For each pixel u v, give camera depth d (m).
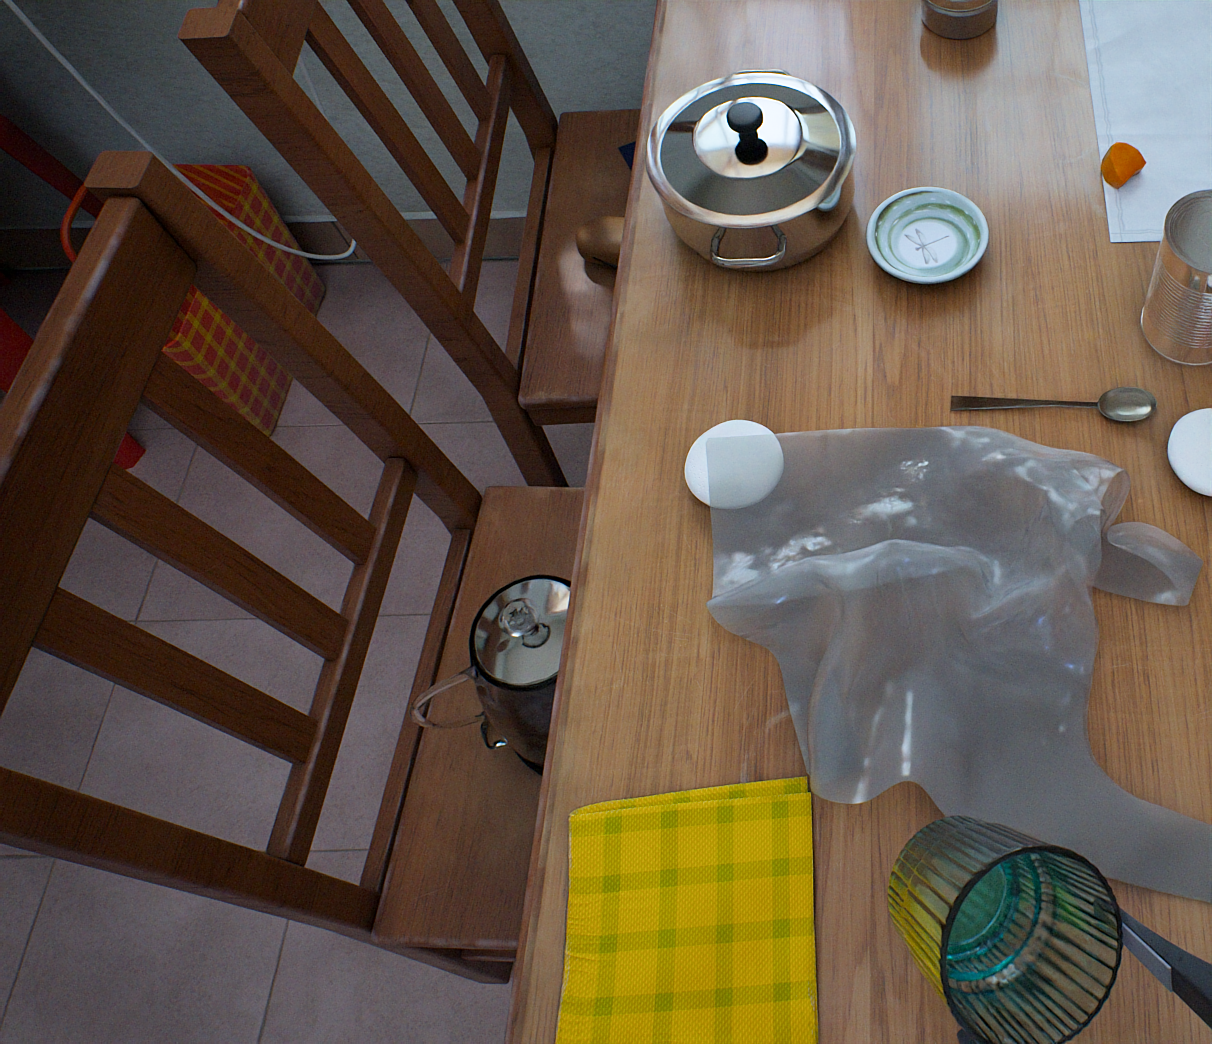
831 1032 0.641
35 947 1.361
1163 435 0.834
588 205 1.347
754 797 0.698
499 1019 1.319
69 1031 1.315
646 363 0.870
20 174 1.709
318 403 1.747
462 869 0.973
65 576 1.605
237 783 1.458
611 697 0.739
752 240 0.864
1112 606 0.767
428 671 1.082
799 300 0.899
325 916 0.896
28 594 0.658
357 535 0.969
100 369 0.711
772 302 0.898
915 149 0.979
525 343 1.286
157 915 1.379
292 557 1.617
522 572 1.111
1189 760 0.715
